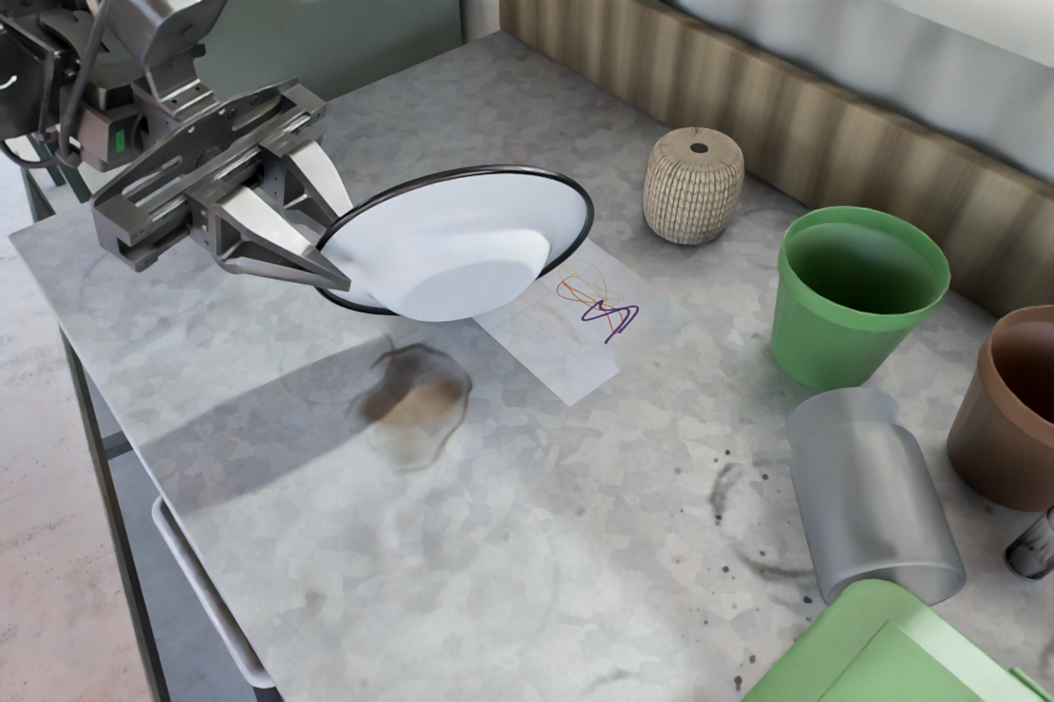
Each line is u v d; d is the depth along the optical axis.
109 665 0.521
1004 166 0.503
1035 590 0.416
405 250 0.413
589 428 0.490
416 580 0.424
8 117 0.397
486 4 0.887
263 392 0.512
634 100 0.728
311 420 0.497
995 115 0.524
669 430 0.488
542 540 0.439
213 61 0.762
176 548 0.518
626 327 0.547
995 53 0.500
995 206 0.508
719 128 0.663
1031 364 0.460
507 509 0.452
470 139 0.702
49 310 0.744
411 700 0.383
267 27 0.778
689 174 0.552
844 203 0.601
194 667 1.246
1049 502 0.434
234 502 0.458
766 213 0.628
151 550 1.382
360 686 0.388
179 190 0.391
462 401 0.505
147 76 0.381
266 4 0.763
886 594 0.318
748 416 0.495
